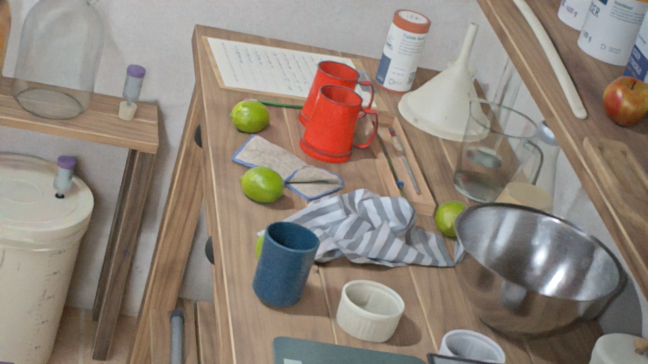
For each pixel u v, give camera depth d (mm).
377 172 2465
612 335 1863
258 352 1906
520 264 2198
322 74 2516
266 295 1991
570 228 2172
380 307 2049
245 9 3081
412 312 2084
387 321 1972
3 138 3198
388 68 2770
